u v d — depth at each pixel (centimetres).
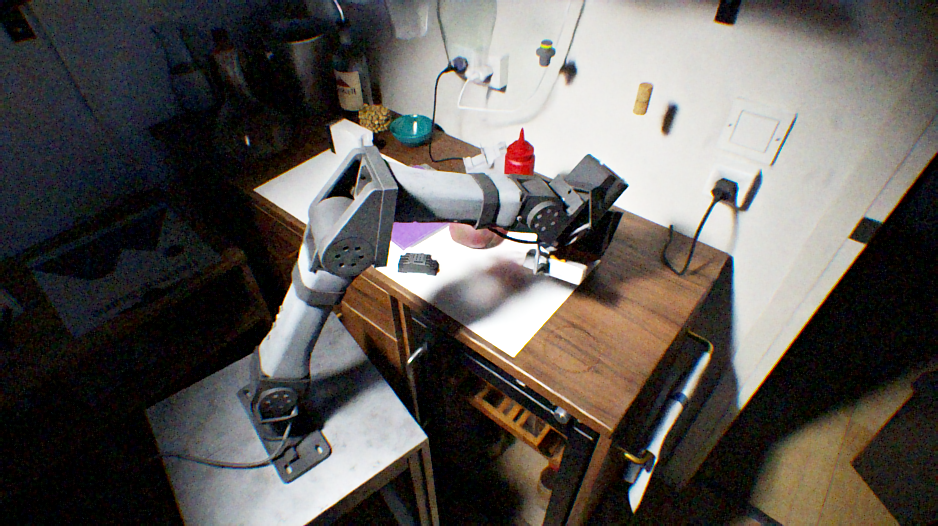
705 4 75.5
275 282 141.2
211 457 74.4
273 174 113.7
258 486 71.3
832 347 185.2
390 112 133.6
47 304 108.1
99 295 108.9
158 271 113.9
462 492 139.9
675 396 87.9
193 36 130.1
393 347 104.9
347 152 115.3
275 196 107.7
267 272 140.8
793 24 70.1
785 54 72.6
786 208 84.5
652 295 86.7
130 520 136.6
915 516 136.5
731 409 116.2
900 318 194.4
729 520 143.5
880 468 143.8
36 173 117.4
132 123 128.2
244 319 132.9
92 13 112.2
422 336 99.3
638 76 88.1
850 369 178.5
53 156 118.4
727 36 76.0
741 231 91.8
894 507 142.4
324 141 123.6
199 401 80.9
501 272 90.9
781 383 174.7
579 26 90.0
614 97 93.2
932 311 196.7
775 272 92.1
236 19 136.5
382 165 54.1
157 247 119.7
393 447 75.1
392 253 94.7
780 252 89.4
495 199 59.8
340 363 85.8
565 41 93.3
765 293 95.7
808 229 84.1
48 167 118.6
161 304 108.3
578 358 77.6
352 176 58.3
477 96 114.7
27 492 142.3
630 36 85.2
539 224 64.1
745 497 147.9
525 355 78.1
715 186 84.5
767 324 97.6
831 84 71.1
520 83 105.0
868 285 206.7
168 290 110.1
